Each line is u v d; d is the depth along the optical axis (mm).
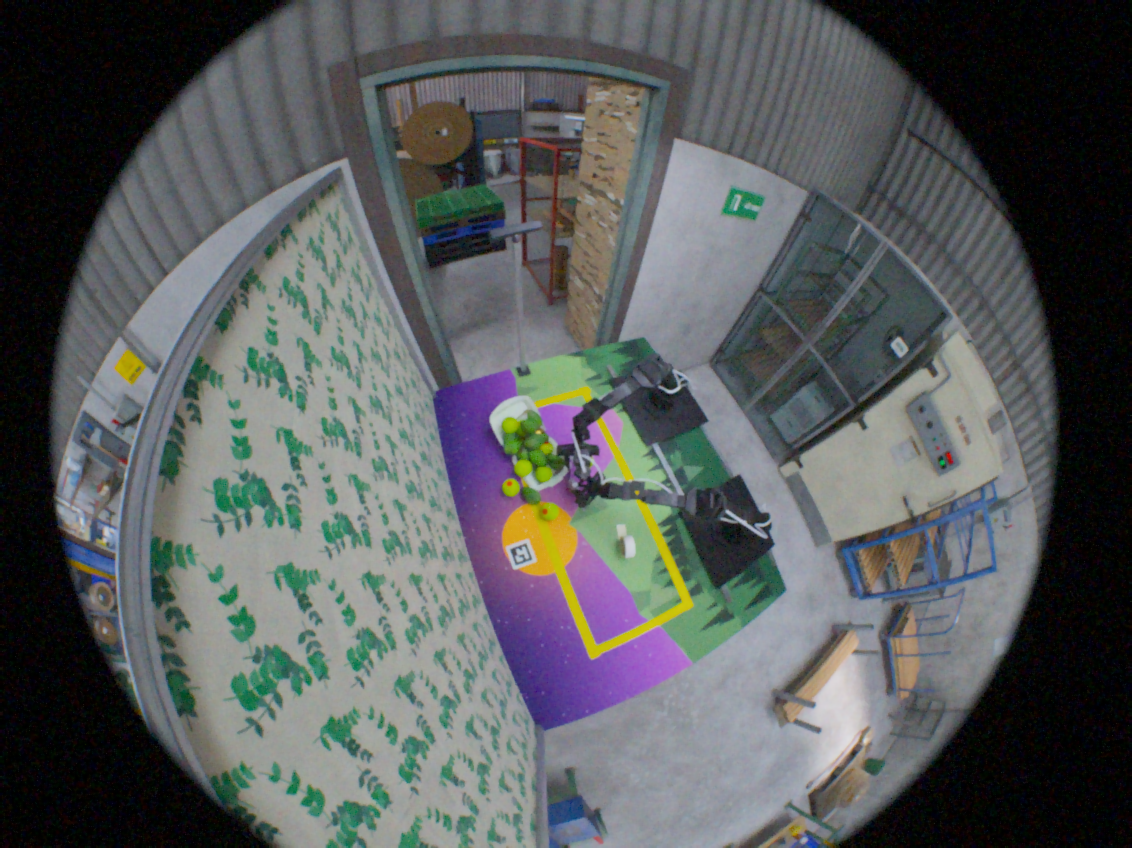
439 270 3181
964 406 439
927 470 731
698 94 525
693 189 910
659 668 768
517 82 3639
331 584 229
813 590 1533
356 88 261
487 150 5232
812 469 1696
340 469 341
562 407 1270
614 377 1341
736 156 808
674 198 941
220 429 136
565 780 931
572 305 2358
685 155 749
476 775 226
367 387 523
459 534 943
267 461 194
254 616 110
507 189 5005
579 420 895
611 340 1726
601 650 809
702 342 2194
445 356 1315
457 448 1153
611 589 918
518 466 1044
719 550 961
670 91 486
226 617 83
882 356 955
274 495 192
